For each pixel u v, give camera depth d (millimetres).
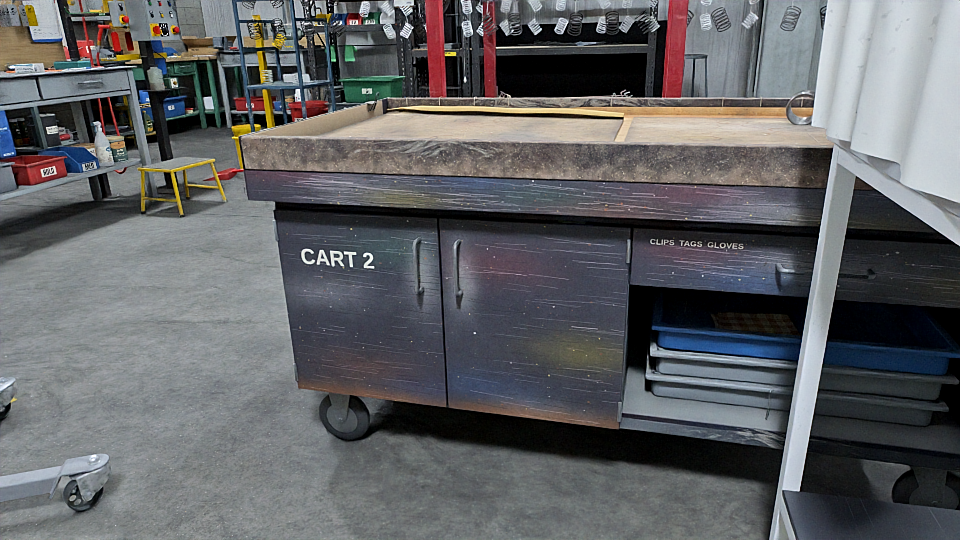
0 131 5528
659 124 1775
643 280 1352
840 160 992
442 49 3555
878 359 1401
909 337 1543
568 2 7325
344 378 1650
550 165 1274
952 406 1474
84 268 3210
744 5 6908
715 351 1496
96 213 4227
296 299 1604
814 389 1144
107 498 1593
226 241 3573
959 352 1342
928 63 626
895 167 761
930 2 683
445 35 7600
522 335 1472
